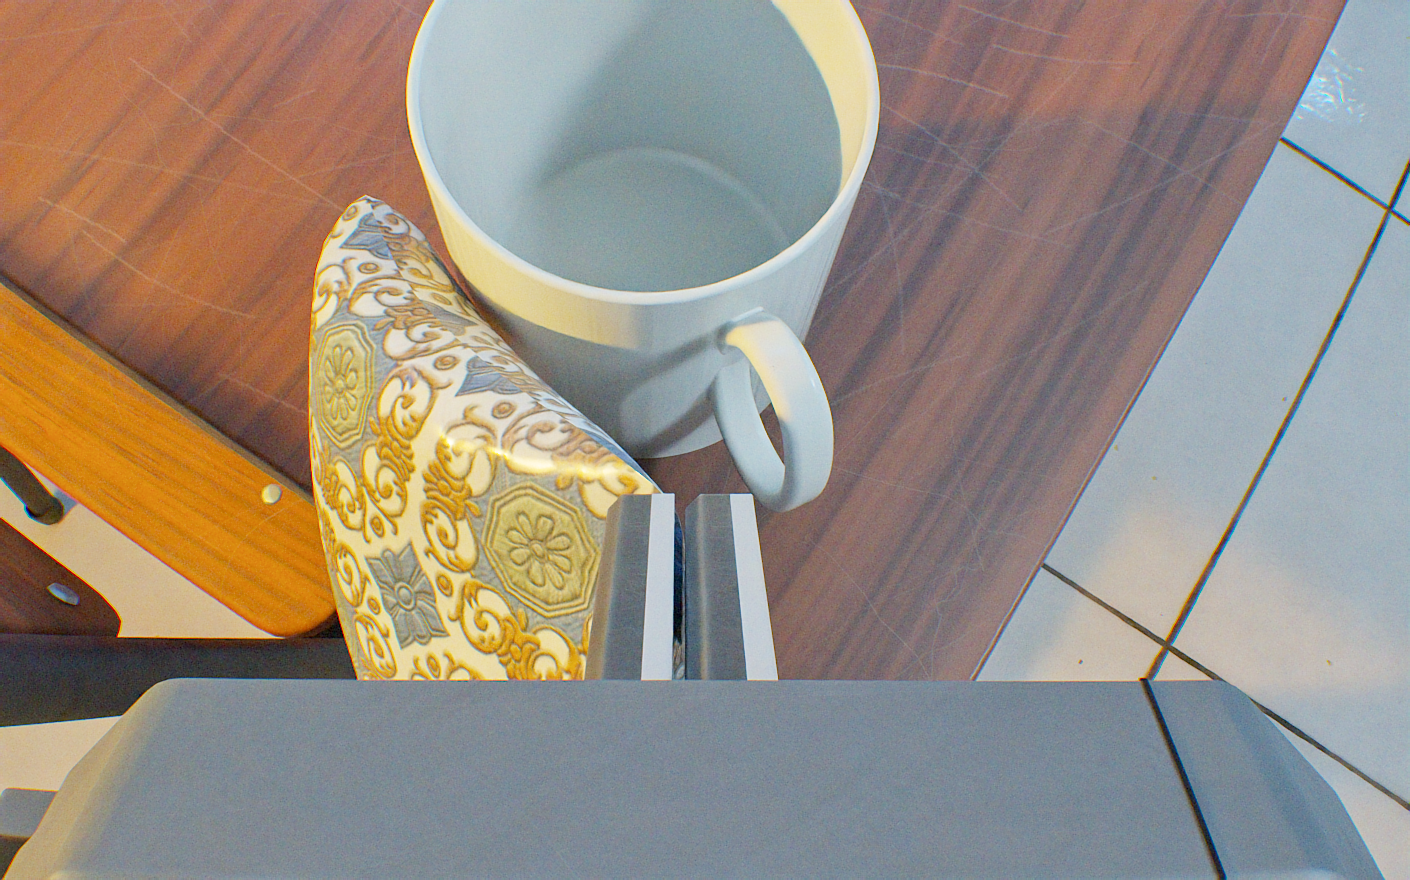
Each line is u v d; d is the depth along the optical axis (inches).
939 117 12.74
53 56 12.54
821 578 11.19
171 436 23.35
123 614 39.85
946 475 11.55
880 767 3.64
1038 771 3.63
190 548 22.71
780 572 11.19
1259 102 12.99
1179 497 42.66
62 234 11.92
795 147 10.68
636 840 3.38
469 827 3.42
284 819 3.44
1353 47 49.00
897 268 12.19
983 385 11.85
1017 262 12.27
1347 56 48.83
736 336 8.38
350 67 12.62
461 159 10.01
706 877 3.27
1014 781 3.59
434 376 7.93
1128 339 12.06
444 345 8.17
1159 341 12.07
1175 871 3.27
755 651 4.93
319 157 12.29
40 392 23.50
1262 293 45.24
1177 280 12.28
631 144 12.11
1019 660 40.68
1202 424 43.53
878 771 3.63
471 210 10.71
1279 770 3.64
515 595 7.72
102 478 23.04
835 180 9.63
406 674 8.91
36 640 10.89
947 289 12.14
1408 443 43.68
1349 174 47.05
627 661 4.85
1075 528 42.16
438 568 8.14
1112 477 42.78
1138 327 12.10
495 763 3.65
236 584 22.54
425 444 7.79
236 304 11.77
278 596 22.51
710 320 8.46
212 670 14.16
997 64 12.97
